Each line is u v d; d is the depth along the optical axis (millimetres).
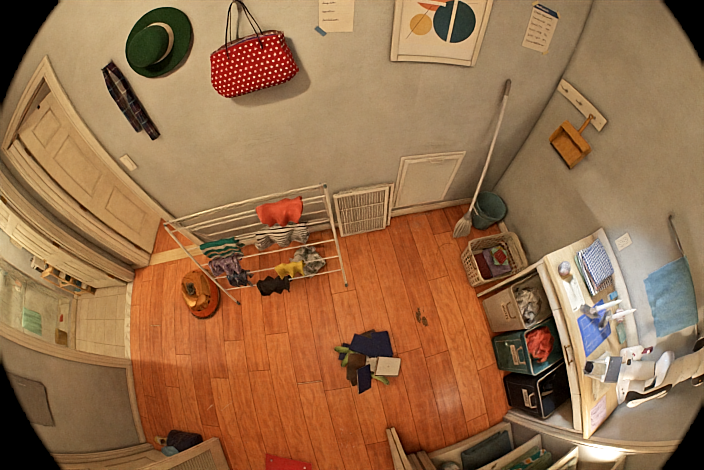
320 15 573
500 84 948
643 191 545
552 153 1181
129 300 1583
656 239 485
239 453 1070
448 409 1294
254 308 1655
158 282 1708
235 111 846
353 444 1186
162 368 1328
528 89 971
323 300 1699
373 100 983
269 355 1490
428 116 1124
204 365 1403
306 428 1238
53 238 670
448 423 1239
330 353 1515
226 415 1225
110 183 1245
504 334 1417
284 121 978
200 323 1566
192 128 831
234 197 1352
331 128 1087
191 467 660
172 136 817
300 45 669
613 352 615
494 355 1464
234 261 1246
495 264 1683
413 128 1189
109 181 1230
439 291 1726
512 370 1215
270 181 1320
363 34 677
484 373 1404
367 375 1371
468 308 1654
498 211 1882
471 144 1380
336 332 1588
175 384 1281
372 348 1446
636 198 601
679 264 293
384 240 1933
